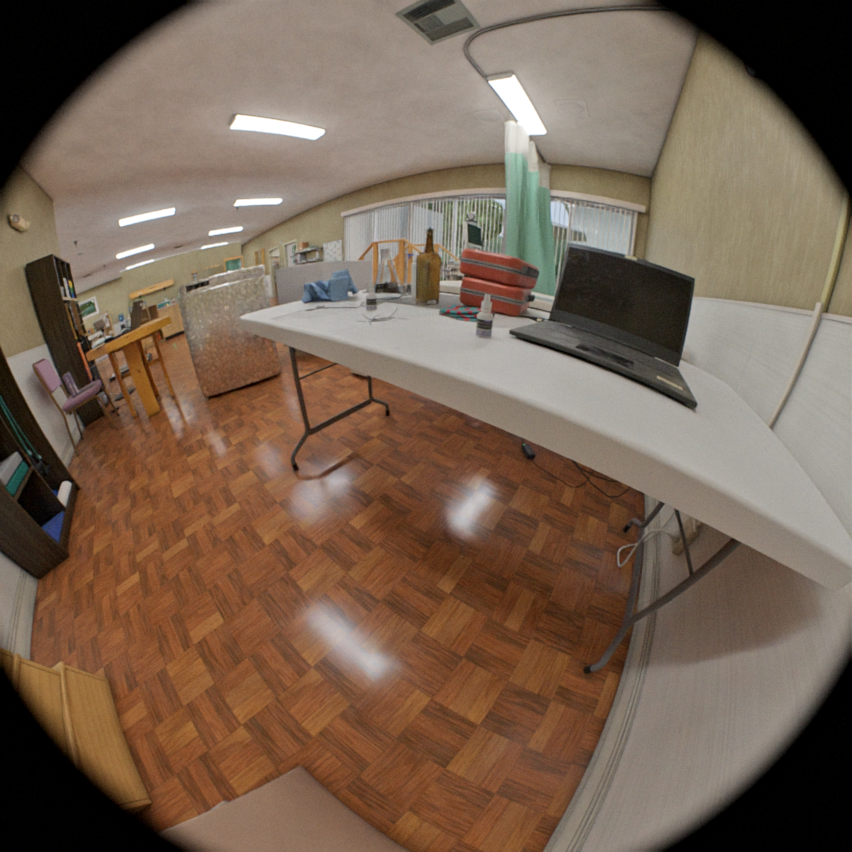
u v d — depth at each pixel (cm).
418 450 132.5
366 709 41.3
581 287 52.3
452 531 93.6
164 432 133.2
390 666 52.8
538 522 96.1
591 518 95.6
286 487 106.7
